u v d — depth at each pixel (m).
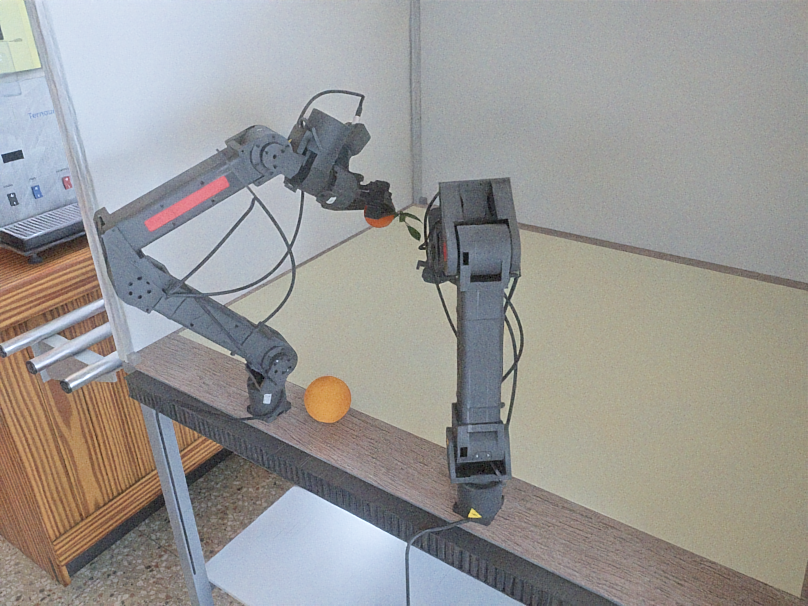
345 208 1.074
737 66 1.404
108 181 1.178
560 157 1.708
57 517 1.755
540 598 0.835
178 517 1.462
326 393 1.068
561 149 1.698
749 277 1.525
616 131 1.601
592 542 0.877
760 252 1.525
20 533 1.891
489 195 0.839
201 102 1.297
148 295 0.913
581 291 1.485
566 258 1.637
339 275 1.588
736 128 1.452
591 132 1.637
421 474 0.996
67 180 1.700
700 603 0.793
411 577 1.579
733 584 0.815
